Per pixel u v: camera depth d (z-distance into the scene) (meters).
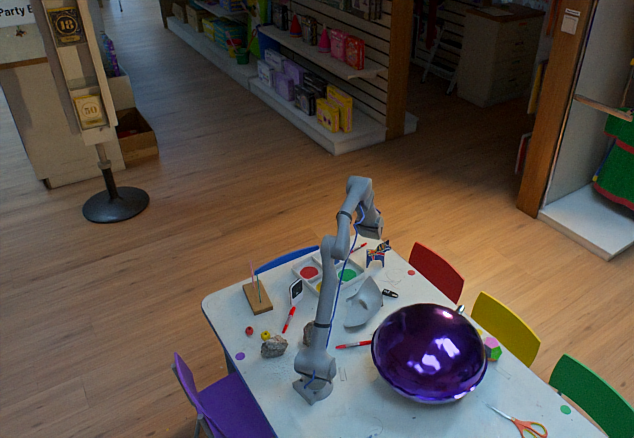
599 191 3.280
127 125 4.161
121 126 4.136
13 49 3.153
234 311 1.762
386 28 3.732
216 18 5.947
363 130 4.048
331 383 1.518
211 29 5.790
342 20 4.180
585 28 2.646
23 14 3.597
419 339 1.424
